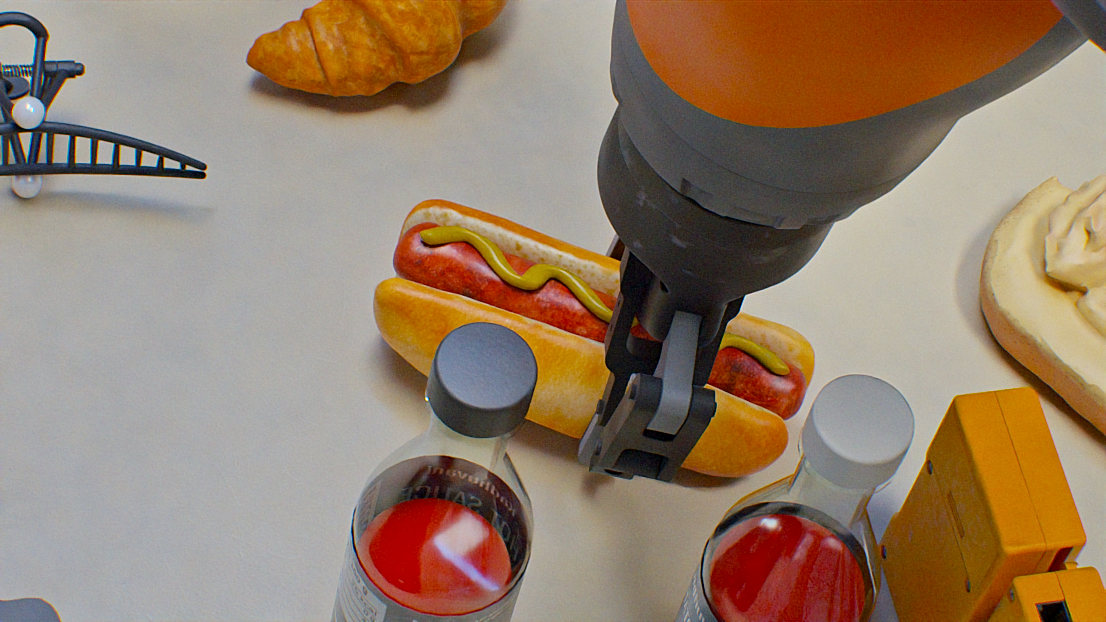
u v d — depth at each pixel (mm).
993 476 969
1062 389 1100
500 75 1151
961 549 990
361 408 1065
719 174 867
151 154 1108
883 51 778
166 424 1050
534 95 1149
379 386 1071
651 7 831
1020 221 1114
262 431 1054
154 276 1081
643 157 895
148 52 1131
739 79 813
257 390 1063
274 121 1124
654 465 993
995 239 1114
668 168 884
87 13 1136
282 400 1062
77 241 1083
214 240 1093
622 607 1040
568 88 1153
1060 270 1089
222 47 1138
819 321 1115
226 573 1024
